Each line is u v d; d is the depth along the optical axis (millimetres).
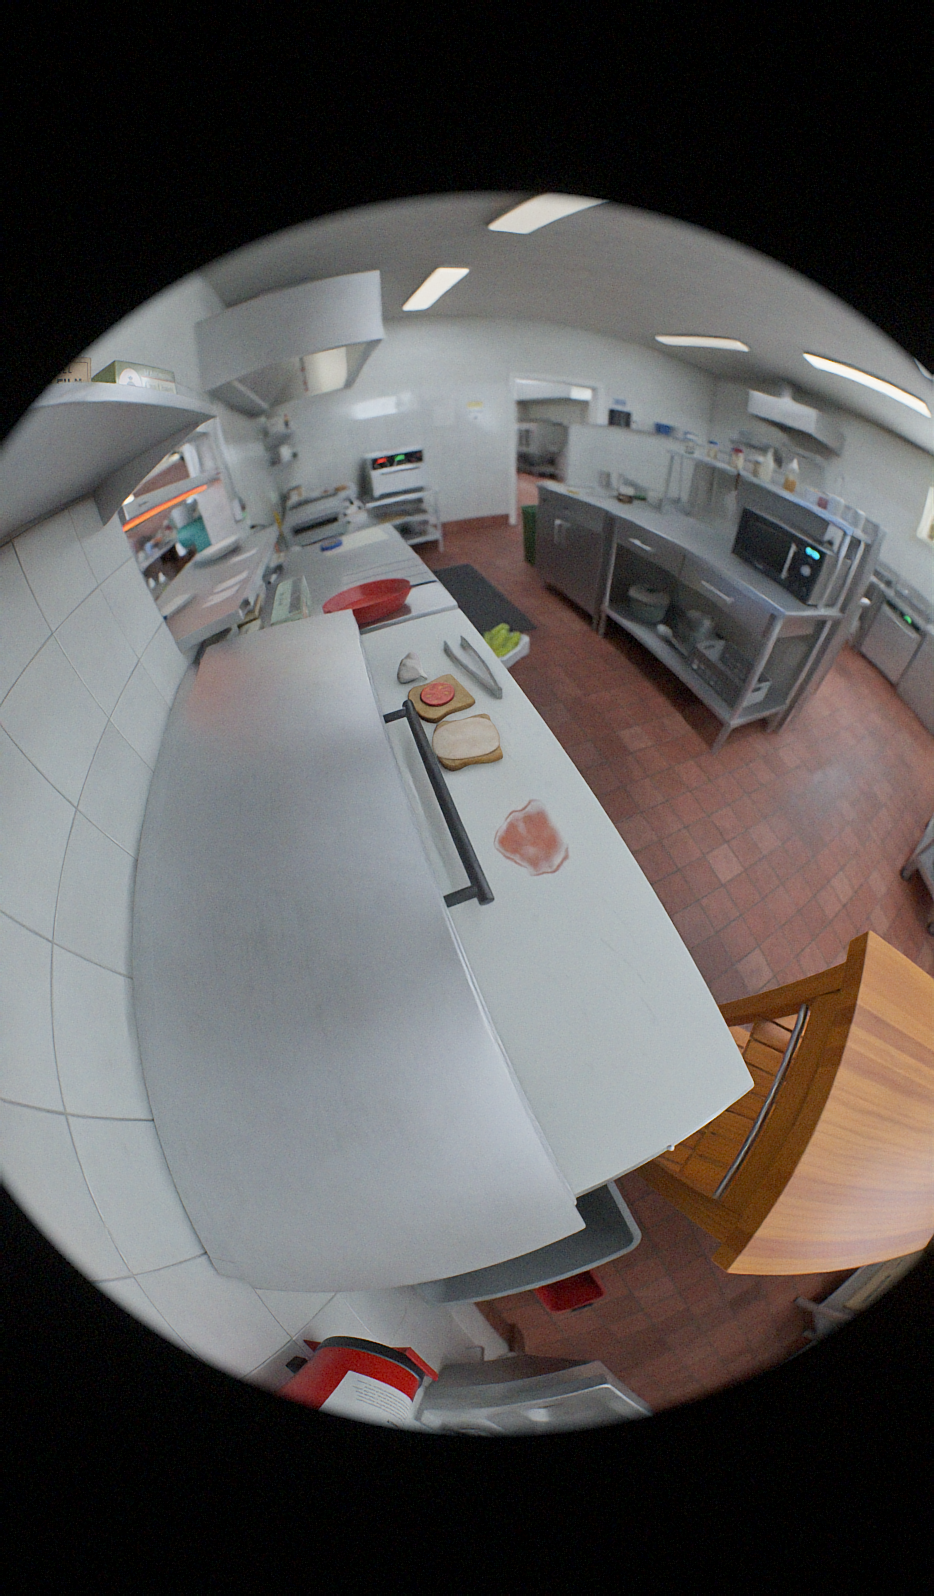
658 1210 763
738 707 1558
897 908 1272
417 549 3612
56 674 268
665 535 1458
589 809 597
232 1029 309
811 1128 284
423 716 704
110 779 405
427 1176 256
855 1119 259
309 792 505
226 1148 225
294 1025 329
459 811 601
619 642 2421
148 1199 129
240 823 461
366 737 578
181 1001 310
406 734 697
